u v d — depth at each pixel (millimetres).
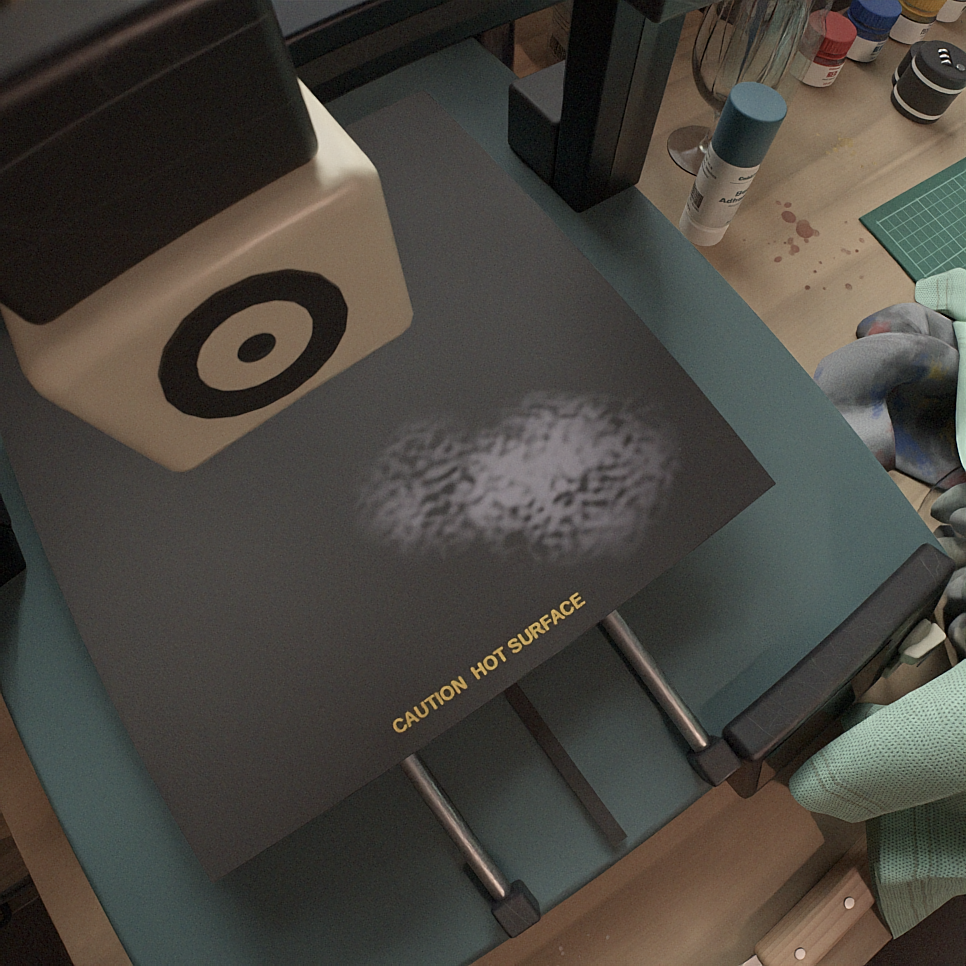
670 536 199
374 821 206
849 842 270
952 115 406
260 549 196
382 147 242
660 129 388
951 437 328
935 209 374
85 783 206
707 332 260
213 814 173
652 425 209
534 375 214
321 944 193
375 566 195
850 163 386
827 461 245
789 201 373
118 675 184
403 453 206
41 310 67
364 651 188
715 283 267
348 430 208
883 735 200
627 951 257
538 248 228
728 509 202
